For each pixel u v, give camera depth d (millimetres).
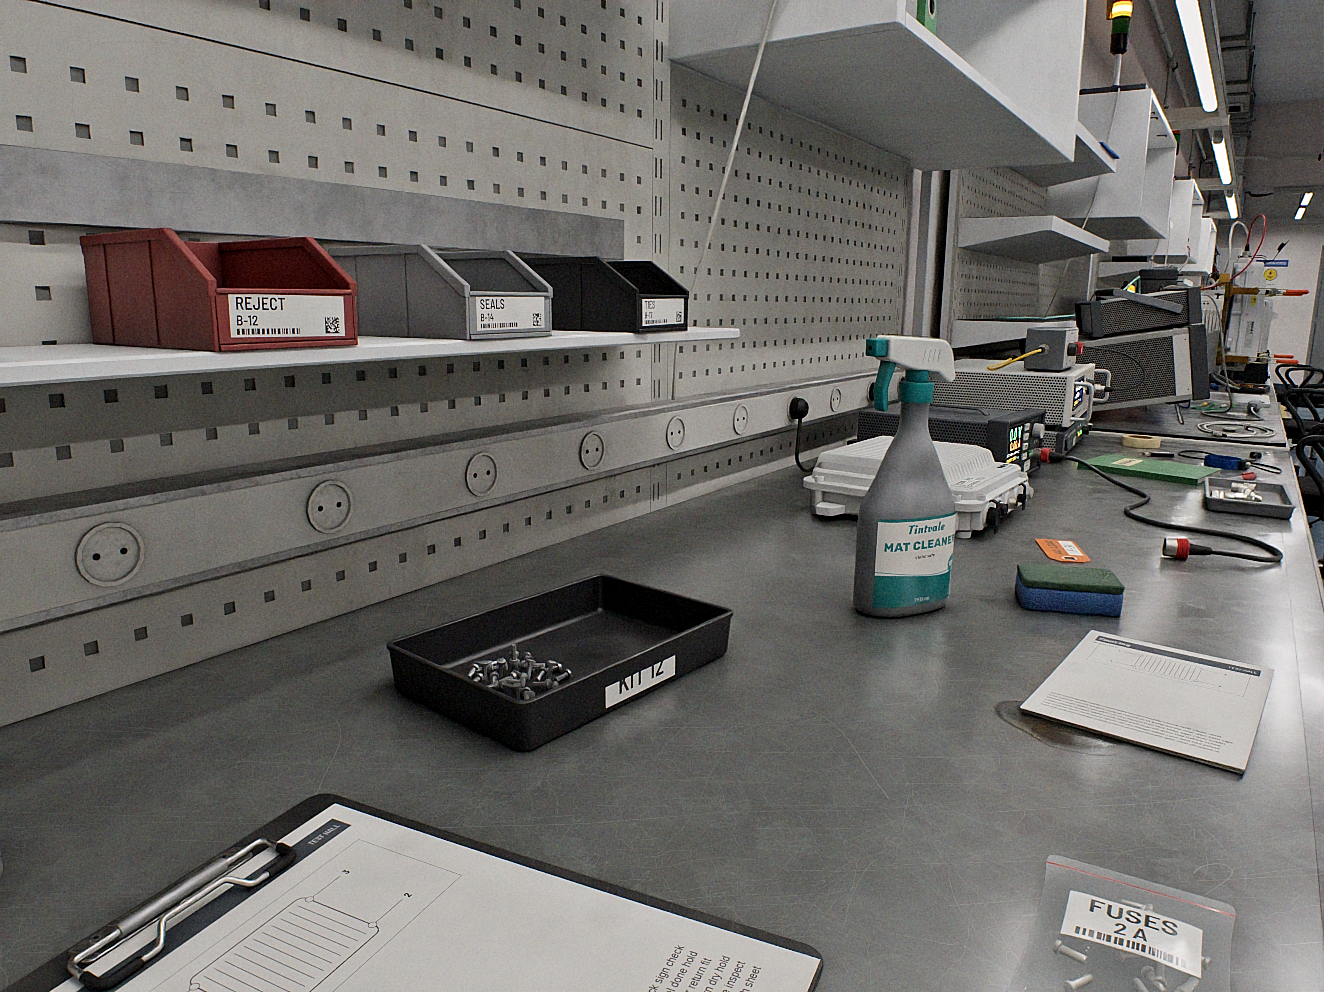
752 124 1381
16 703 621
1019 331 2307
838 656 760
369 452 808
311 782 550
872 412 1557
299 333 573
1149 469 1585
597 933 416
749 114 1369
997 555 1070
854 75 1245
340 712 646
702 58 1169
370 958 397
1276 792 544
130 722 623
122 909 429
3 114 567
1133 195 3057
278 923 418
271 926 416
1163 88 5166
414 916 426
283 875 454
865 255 1831
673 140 1210
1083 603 862
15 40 566
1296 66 6870
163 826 499
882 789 551
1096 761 585
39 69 581
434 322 711
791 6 1068
